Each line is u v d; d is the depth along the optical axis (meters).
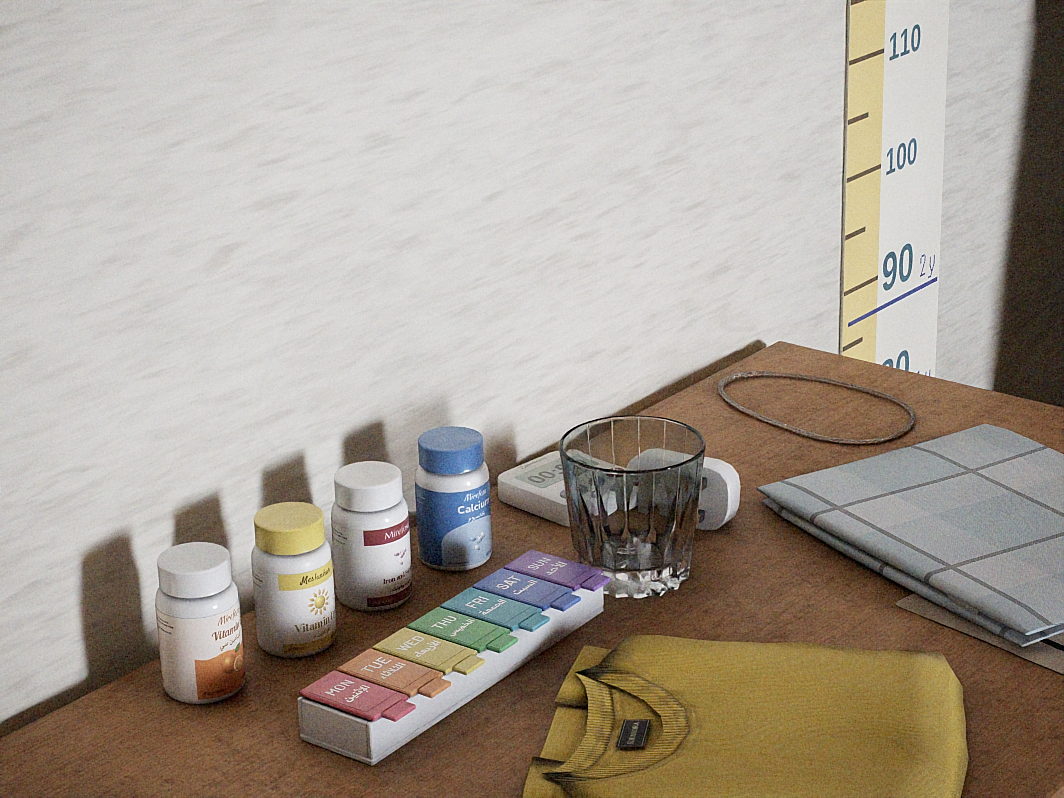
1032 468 1.558
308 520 1.353
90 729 1.299
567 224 1.632
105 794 1.234
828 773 1.201
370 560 1.410
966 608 1.386
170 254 1.342
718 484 1.508
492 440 1.618
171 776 1.249
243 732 1.291
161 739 1.286
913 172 1.993
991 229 2.138
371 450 1.519
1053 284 2.266
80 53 1.259
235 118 1.360
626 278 1.702
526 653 1.355
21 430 1.283
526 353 1.627
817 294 1.919
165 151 1.322
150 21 1.293
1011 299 2.201
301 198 1.417
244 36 1.351
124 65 1.285
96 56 1.268
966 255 2.110
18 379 1.273
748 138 1.789
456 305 1.556
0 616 1.299
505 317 1.600
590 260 1.663
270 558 1.351
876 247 1.971
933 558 1.433
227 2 1.335
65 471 1.315
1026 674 1.329
